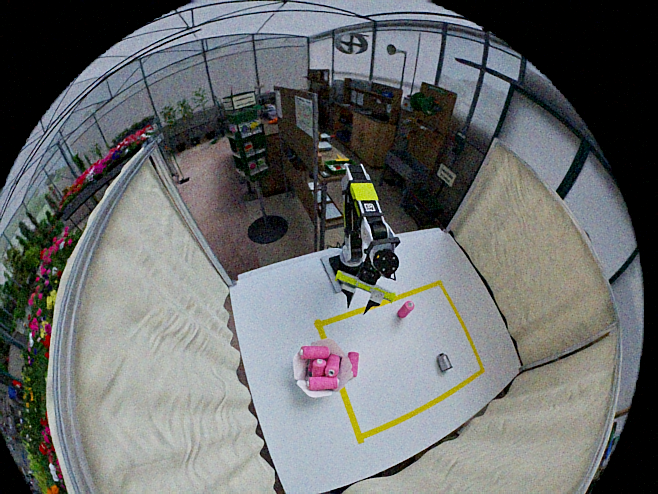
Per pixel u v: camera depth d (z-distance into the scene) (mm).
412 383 711
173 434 246
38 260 1539
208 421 382
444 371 721
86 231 142
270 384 724
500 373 692
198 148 3709
